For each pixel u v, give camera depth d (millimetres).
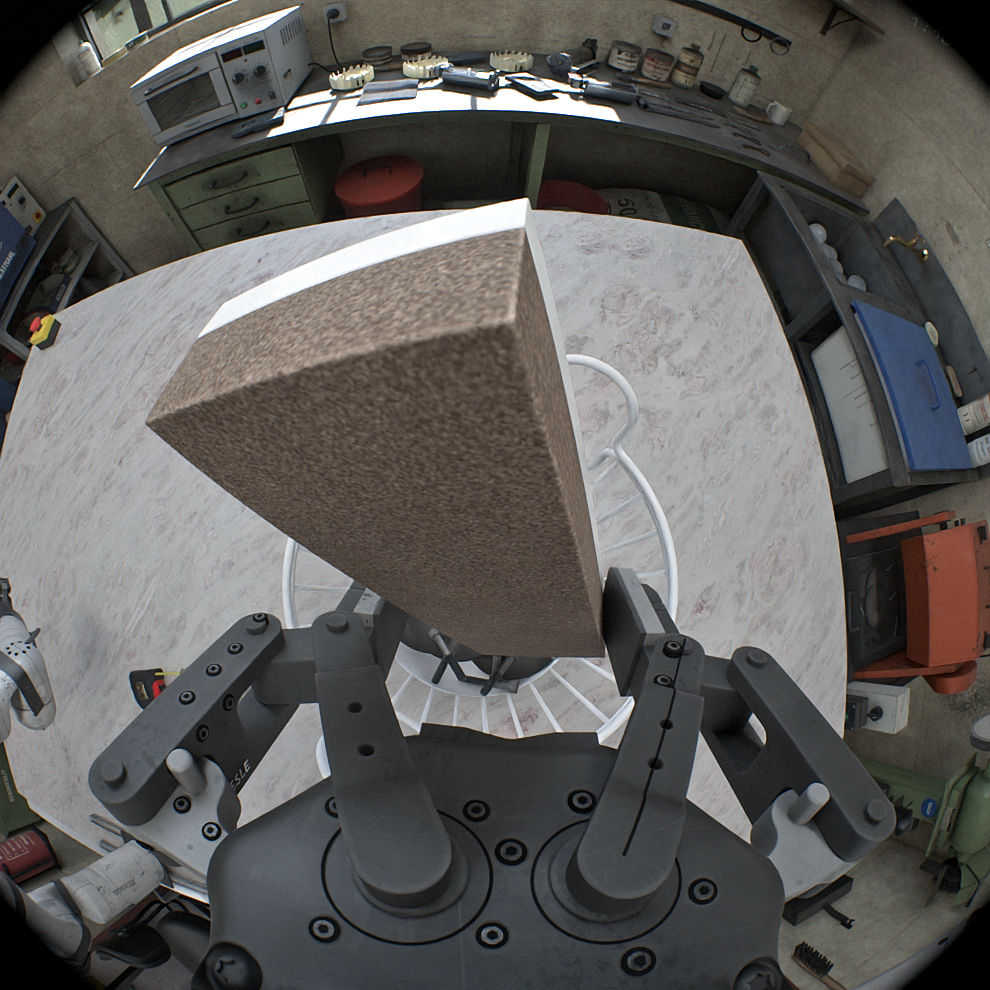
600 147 1335
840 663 541
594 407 617
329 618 86
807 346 903
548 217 714
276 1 505
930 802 463
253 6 489
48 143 515
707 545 577
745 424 630
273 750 470
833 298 695
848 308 690
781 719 62
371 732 55
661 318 668
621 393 626
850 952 292
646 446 607
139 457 554
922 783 542
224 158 737
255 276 649
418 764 56
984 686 527
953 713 623
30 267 760
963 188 408
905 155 568
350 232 681
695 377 644
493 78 728
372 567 78
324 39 729
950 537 537
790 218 755
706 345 663
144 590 505
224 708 60
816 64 636
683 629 546
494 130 1258
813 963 320
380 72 807
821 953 354
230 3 435
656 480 596
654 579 561
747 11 531
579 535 62
